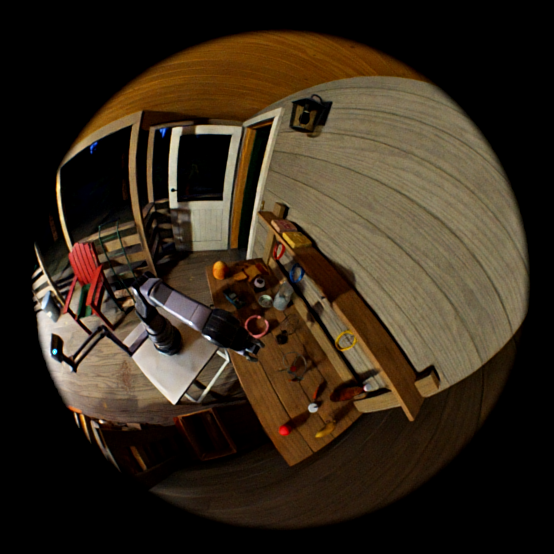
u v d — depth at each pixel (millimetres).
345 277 691
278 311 970
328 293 569
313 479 217
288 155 831
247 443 835
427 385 286
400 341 468
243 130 1338
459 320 248
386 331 528
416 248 380
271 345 797
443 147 146
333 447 423
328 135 531
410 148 262
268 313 941
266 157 1007
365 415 582
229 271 1109
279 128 818
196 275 2080
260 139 1500
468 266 214
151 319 532
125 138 1770
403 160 310
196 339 844
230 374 1308
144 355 632
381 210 464
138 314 473
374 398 501
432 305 348
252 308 937
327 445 470
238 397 1162
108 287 1129
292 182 872
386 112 243
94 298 831
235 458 590
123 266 1723
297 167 795
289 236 753
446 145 130
